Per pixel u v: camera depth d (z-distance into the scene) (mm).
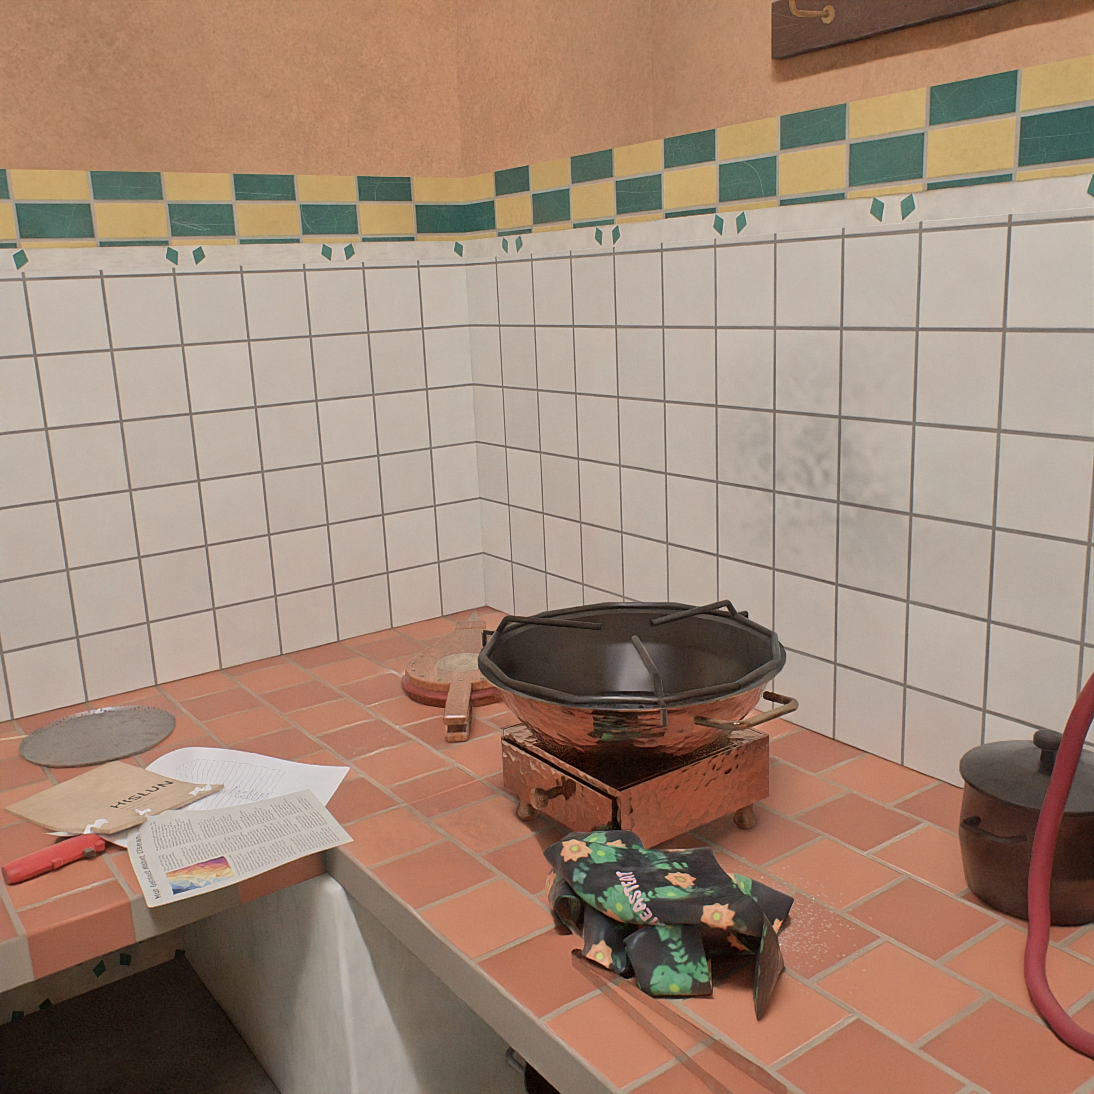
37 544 1519
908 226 1144
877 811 1170
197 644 1677
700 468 1462
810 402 1290
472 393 1891
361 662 1713
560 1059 841
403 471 1837
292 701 1562
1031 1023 834
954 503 1155
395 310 1780
